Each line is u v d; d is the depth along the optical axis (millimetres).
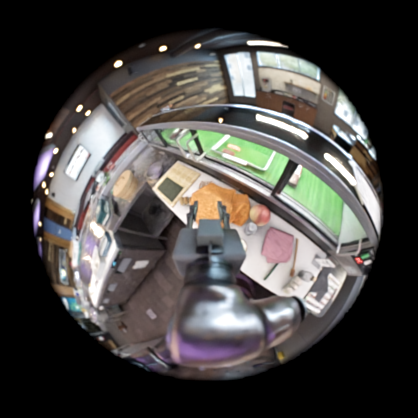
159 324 871
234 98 2945
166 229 1590
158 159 798
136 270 952
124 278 811
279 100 1617
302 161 126
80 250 575
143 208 1528
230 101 3209
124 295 929
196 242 128
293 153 131
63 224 1332
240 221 387
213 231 118
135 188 764
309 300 166
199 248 116
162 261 1387
